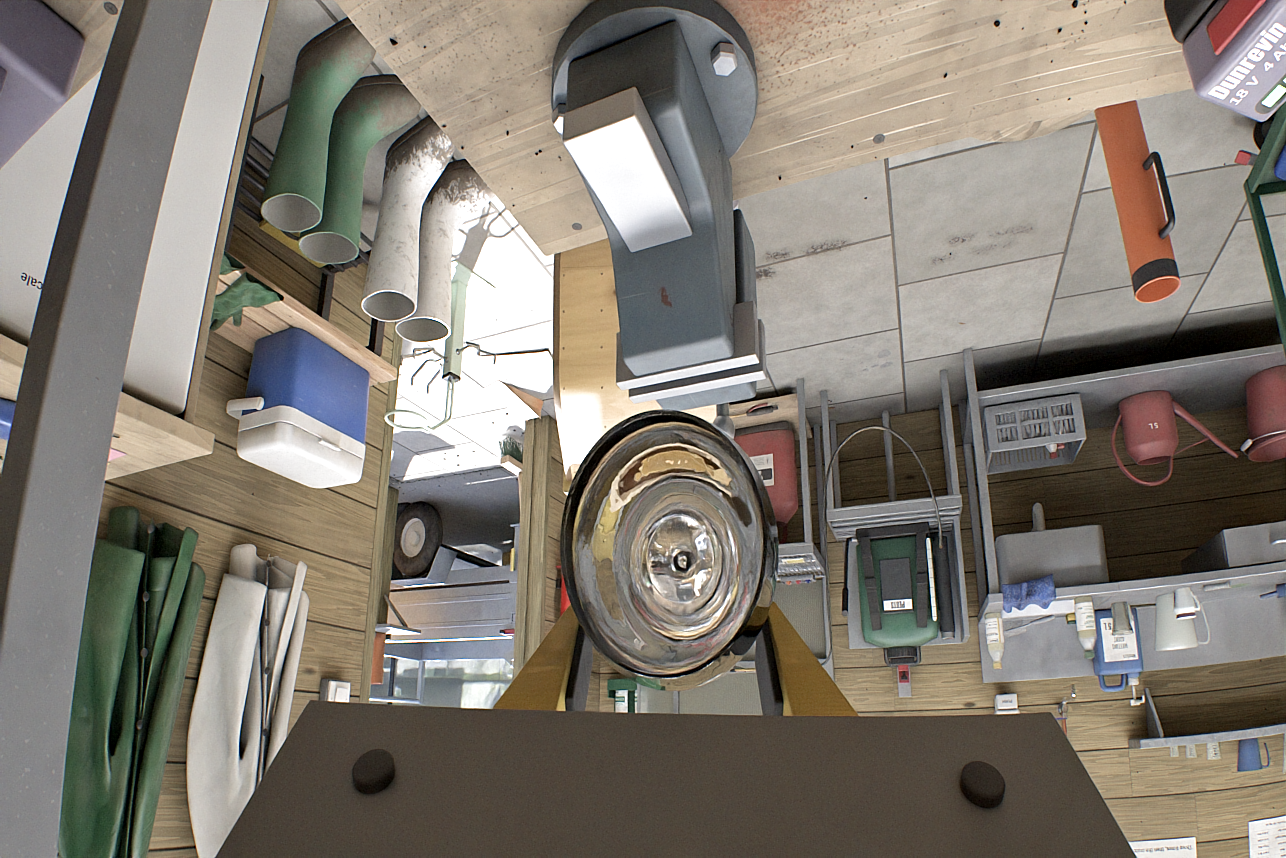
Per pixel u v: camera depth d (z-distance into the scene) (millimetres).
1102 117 1461
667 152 420
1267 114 365
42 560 264
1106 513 3012
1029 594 2557
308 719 104
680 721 103
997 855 81
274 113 1781
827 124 508
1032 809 86
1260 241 1623
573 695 145
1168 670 2765
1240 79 347
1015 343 2837
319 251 1684
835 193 2065
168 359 1135
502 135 522
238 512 1847
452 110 500
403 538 4980
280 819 88
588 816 89
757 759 96
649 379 500
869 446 3544
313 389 1805
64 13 375
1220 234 2107
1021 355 2928
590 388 1784
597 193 421
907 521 3141
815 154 535
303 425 1760
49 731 259
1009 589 2591
